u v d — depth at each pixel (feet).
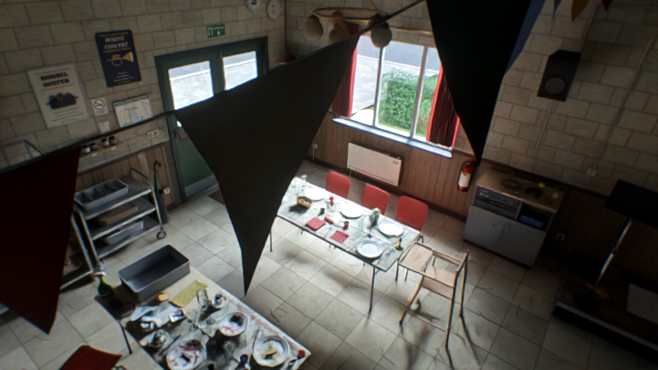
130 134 15.779
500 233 15.876
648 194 12.753
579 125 14.108
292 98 1.101
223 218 18.191
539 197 14.850
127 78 14.897
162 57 15.702
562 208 15.640
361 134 20.366
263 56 20.206
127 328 9.997
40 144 13.310
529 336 13.079
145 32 14.858
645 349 12.375
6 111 12.233
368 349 12.445
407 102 27.925
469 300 14.359
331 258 16.072
